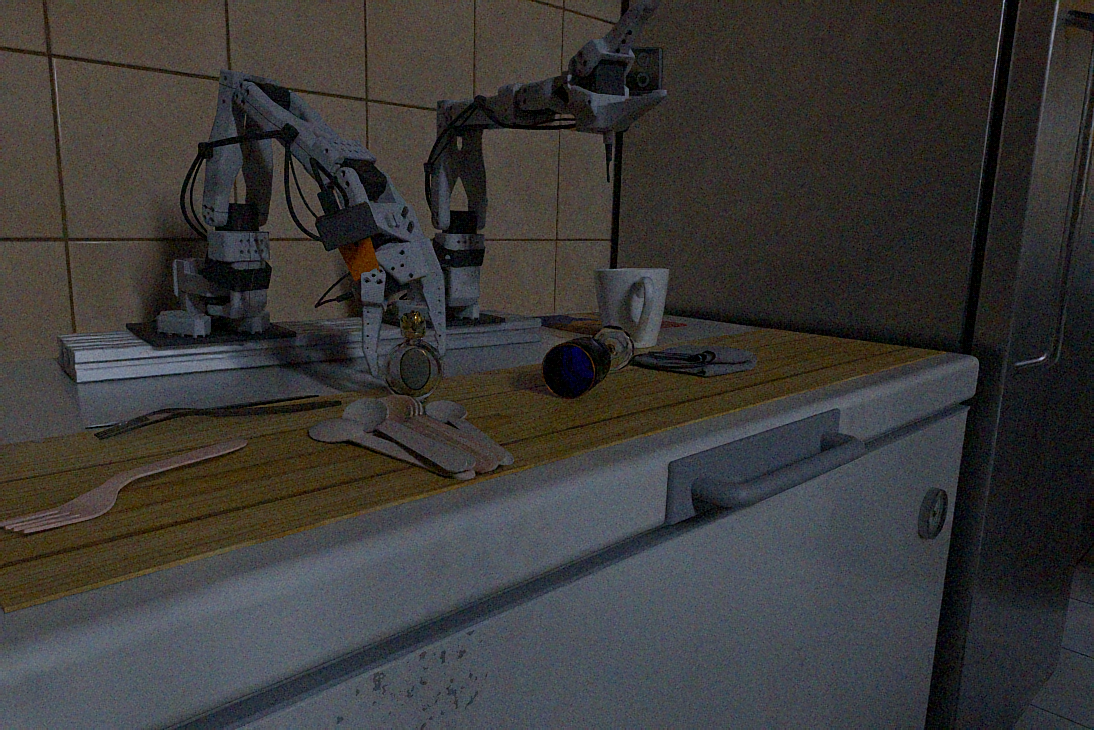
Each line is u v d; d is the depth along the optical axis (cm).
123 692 31.5
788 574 73.3
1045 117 101.8
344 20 108.9
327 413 62.6
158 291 97.5
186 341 75.7
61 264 89.7
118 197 92.7
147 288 96.5
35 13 84.2
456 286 90.9
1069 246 103.6
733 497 55.4
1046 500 137.5
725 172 134.2
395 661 41.8
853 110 117.6
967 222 108.3
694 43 135.5
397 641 43.1
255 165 75.3
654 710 60.6
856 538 83.5
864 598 87.9
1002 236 105.6
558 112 74.3
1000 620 127.8
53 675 29.6
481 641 46.0
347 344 87.6
